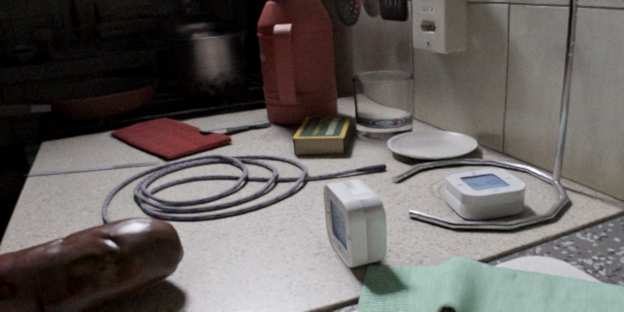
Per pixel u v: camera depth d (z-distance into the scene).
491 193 0.435
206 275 0.374
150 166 0.621
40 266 0.302
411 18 0.726
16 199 1.434
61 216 0.484
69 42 2.064
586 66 0.468
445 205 0.477
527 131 0.562
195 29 1.108
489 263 0.374
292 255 0.400
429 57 0.707
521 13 0.530
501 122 0.599
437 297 0.302
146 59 1.740
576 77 0.482
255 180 0.558
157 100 1.008
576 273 0.345
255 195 0.511
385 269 0.370
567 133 0.509
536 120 0.546
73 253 0.314
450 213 0.460
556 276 0.341
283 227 0.448
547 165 0.545
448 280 0.313
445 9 0.596
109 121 0.933
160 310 0.332
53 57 1.855
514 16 0.540
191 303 0.339
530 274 0.345
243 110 1.026
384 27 0.801
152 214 0.476
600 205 0.457
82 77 1.699
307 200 0.503
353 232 0.356
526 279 0.339
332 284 0.358
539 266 0.358
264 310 0.330
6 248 0.421
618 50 0.431
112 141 0.738
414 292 0.333
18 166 1.412
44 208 0.504
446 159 0.599
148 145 0.689
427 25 0.653
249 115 0.850
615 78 0.441
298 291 0.351
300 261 0.390
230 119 0.830
